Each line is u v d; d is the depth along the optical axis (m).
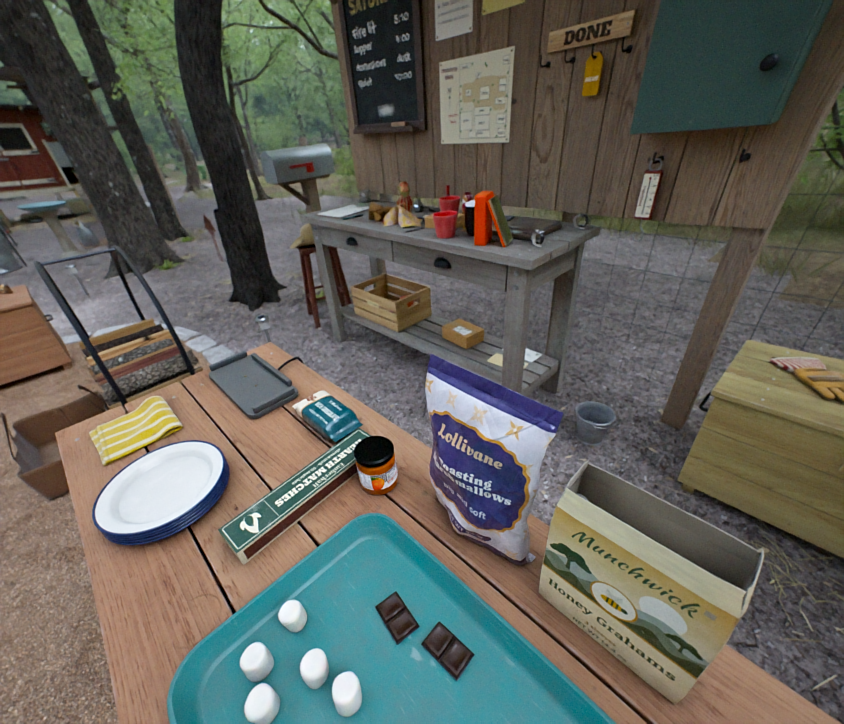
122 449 0.787
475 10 1.668
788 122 1.187
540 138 1.693
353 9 2.096
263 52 11.953
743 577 0.350
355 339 2.838
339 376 2.449
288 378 0.916
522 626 0.469
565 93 1.553
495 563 0.537
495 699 0.414
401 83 2.072
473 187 2.044
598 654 0.441
